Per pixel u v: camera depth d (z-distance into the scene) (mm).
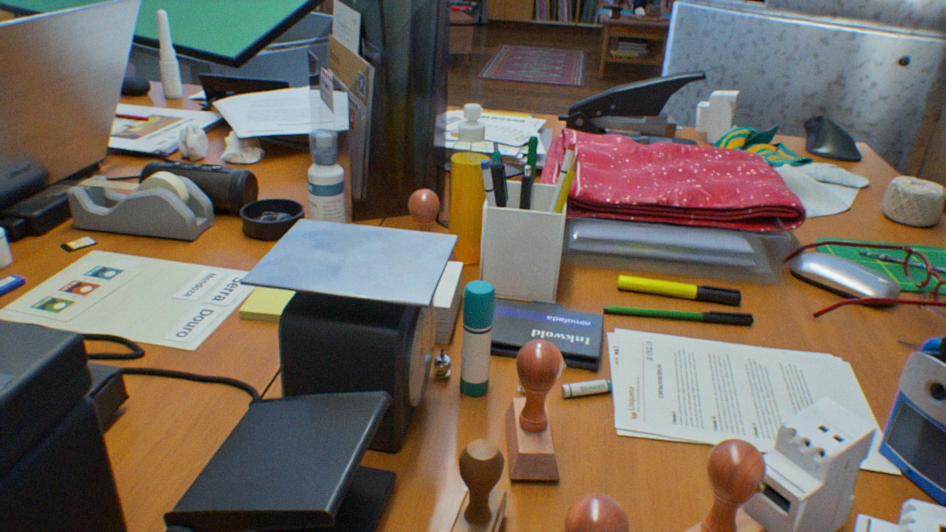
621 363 631
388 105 846
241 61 1559
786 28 1801
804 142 1297
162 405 556
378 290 470
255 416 459
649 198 807
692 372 623
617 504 360
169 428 532
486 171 669
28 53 729
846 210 999
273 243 823
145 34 1738
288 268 492
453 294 654
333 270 492
